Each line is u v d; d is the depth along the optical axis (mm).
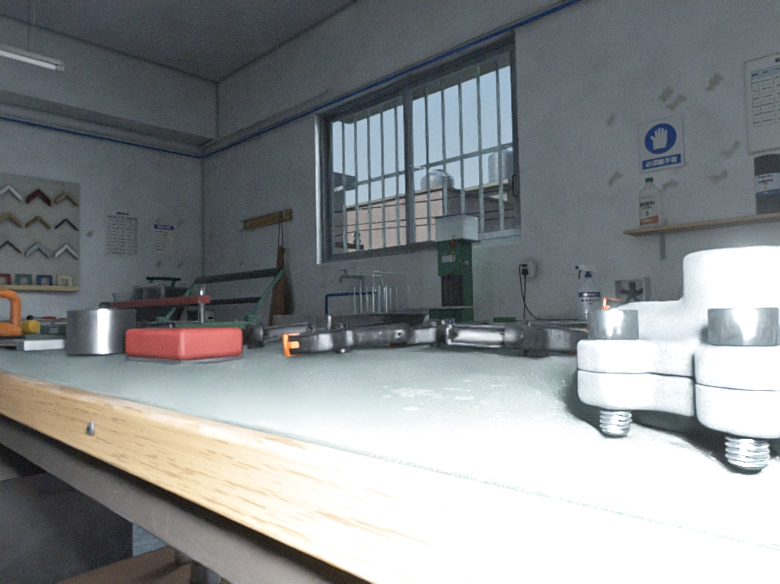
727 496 104
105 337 548
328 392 255
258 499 160
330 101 4234
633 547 88
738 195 2369
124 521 1746
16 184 4393
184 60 4927
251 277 1581
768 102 2295
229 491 171
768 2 2302
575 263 2868
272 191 4743
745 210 2350
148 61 4921
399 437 160
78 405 266
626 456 134
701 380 117
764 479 114
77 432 267
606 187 2762
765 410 106
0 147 4335
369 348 573
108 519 1712
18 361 489
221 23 4318
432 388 262
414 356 456
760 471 119
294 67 4555
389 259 3781
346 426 177
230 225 5204
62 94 4403
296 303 4488
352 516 133
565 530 96
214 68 5100
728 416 111
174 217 5348
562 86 2931
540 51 3022
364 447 149
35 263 4467
